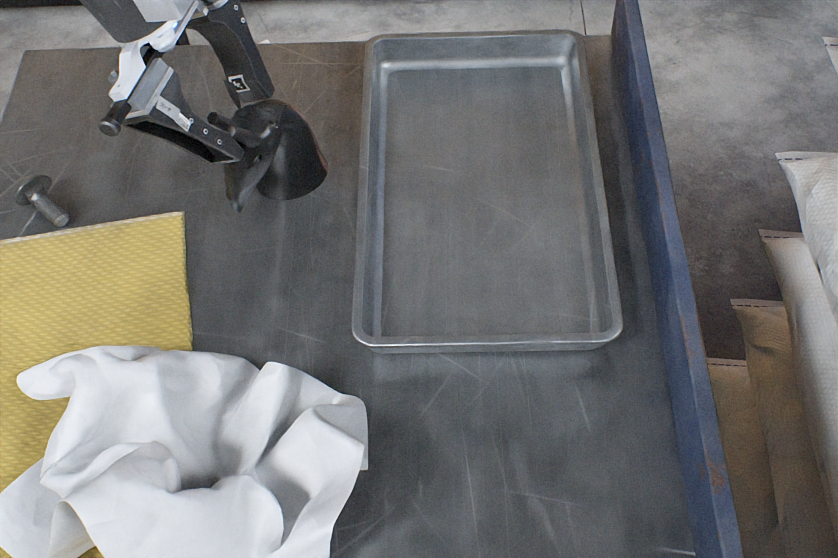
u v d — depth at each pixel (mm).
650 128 711
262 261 728
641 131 728
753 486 1099
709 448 567
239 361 664
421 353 678
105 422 595
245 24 693
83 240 742
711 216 1802
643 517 606
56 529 533
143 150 795
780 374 1030
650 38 2079
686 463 609
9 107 829
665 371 664
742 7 2125
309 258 728
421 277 711
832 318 905
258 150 697
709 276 1727
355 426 634
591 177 732
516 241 727
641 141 729
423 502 616
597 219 708
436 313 693
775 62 2025
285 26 2137
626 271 712
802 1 2130
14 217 760
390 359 676
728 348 1642
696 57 2041
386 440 642
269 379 615
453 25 2122
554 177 761
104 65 854
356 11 2158
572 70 815
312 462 604
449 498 617
